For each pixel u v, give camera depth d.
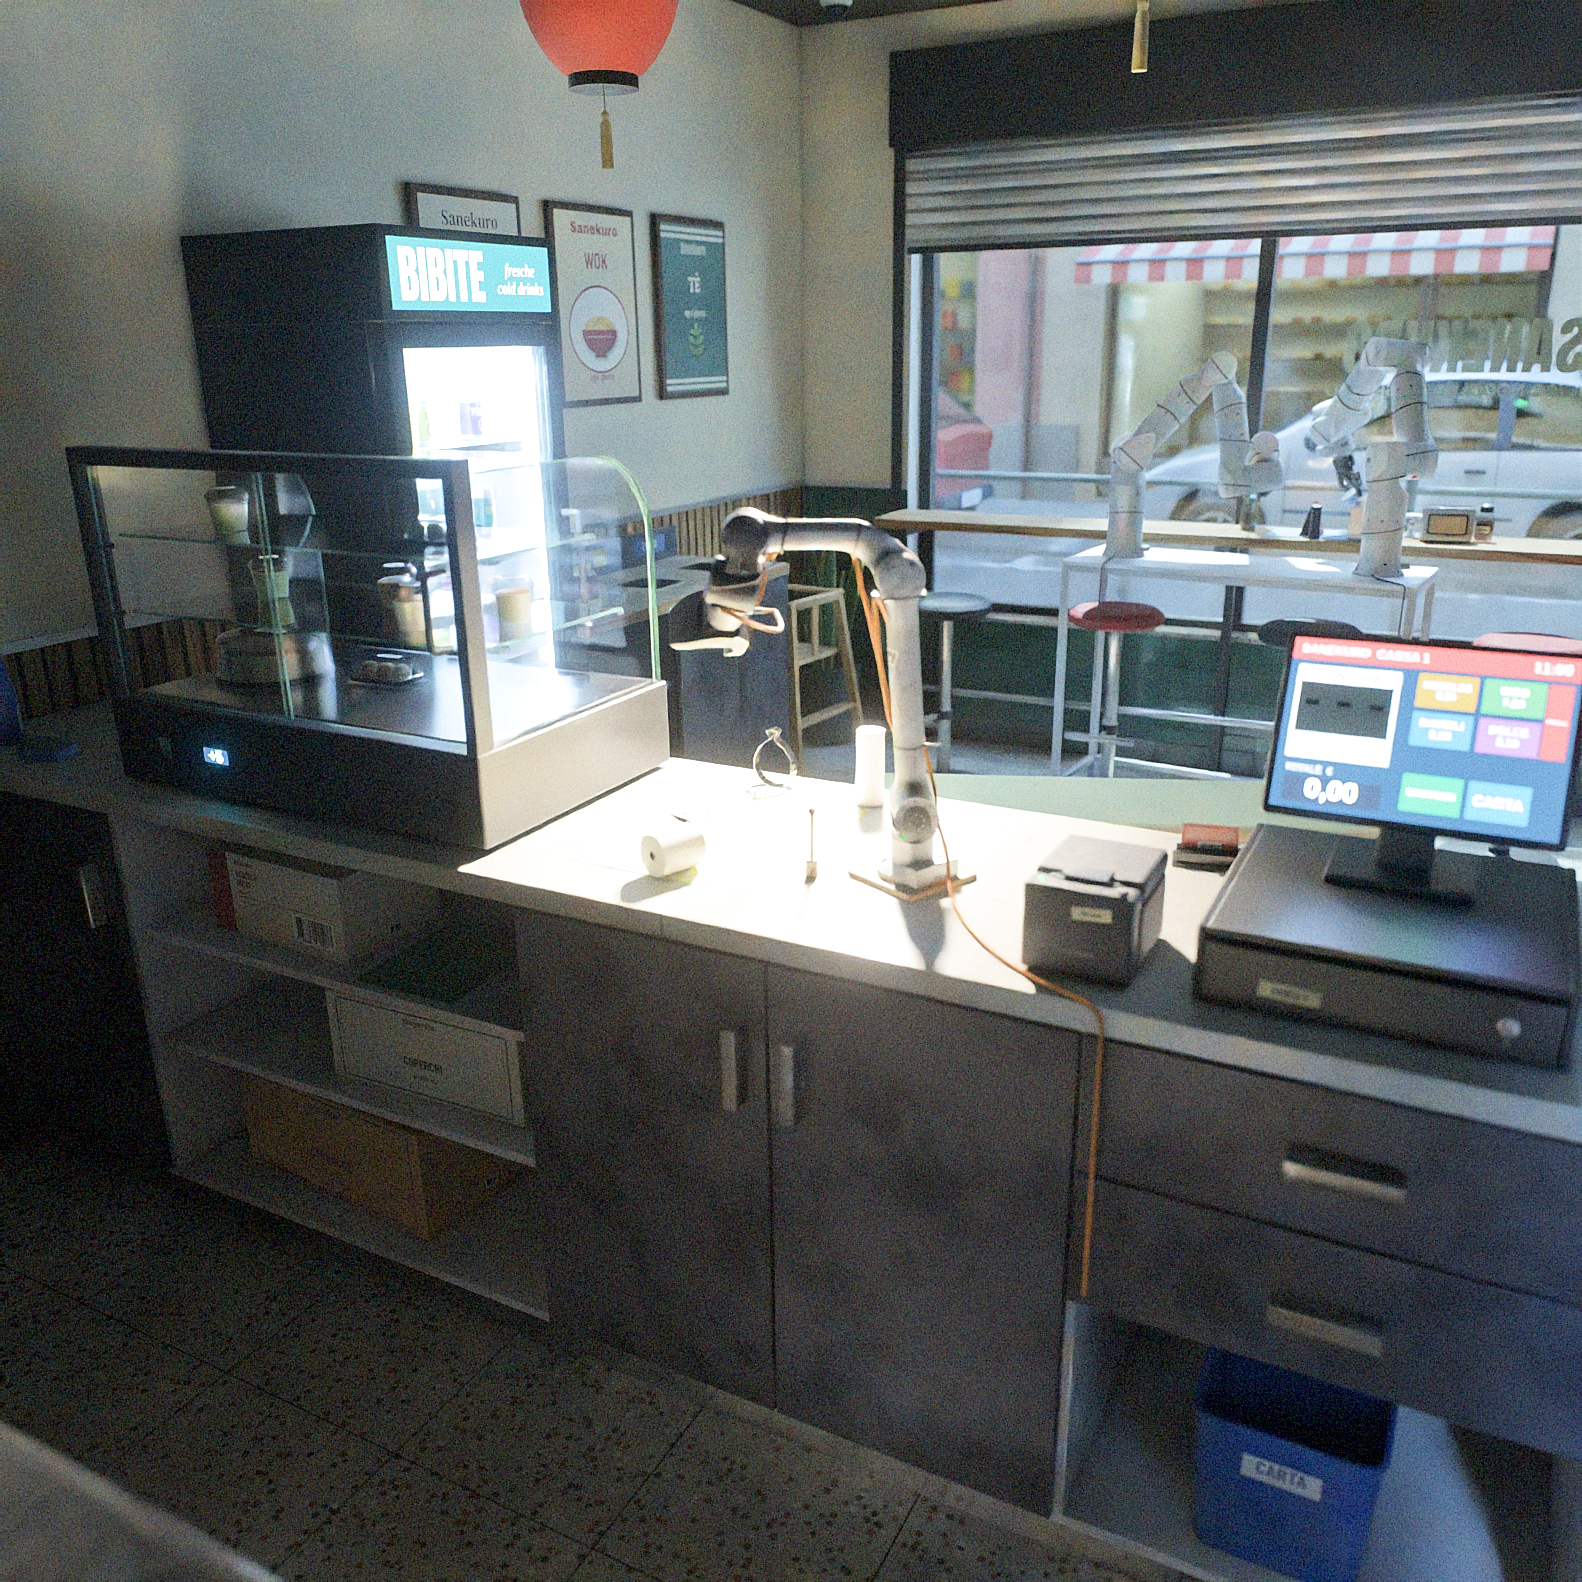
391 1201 2.580
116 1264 2.681
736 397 5.482
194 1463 2.200
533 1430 2.257
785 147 5.549
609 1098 2.098
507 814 2.181
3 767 2.656
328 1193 2.692
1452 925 1.618
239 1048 2.650
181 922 2.643
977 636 5.913
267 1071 2.566
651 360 4.924
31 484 2.943
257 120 3.319
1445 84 4.453
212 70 3.191
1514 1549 1.872
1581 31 4.247
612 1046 2.062
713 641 2.031
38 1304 2.572
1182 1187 1.668
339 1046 2.524
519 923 2.080
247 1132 2.911
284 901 2.486
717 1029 1.952
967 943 1.823
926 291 5.697
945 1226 1.860
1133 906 1.650
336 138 3.537
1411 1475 1.996
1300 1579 1.822
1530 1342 1.516
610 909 1.978
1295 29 4.607
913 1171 1.858
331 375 3.062
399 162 3.738
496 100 4.038
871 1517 2.080
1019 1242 1.808
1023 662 5.847
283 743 2.302
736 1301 2.095
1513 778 1.662
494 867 2.112
